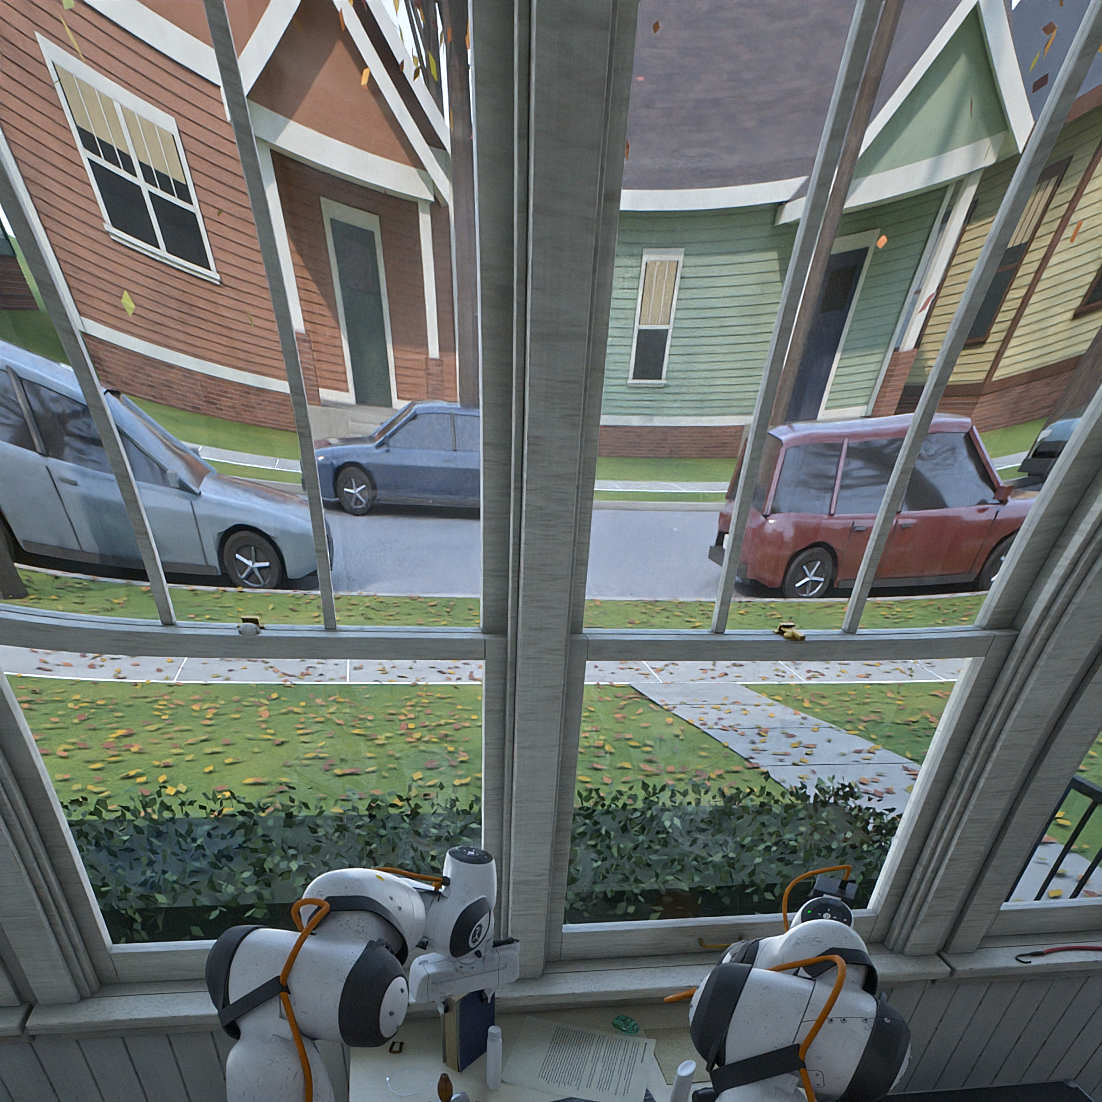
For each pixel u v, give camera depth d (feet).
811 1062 2.557
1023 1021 6.454
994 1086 5.961
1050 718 4.703
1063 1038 6.676
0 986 4.705
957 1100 5.826
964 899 5.504
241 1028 2.739
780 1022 2.561
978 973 5.662
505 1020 5.434
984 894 5.427
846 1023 2.525
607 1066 5.123
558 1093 4.910
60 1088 5.353
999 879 5.360
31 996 4.848
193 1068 5.419
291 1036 2.676
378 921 2.879
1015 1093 5.915
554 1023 5.431
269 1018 2.696
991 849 5.248
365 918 2.831
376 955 2.704
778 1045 2.574
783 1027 2.558
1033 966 5.703
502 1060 5.121
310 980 2.630
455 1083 4.937
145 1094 5.517
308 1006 2.643
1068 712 4.656
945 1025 6.339
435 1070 5.019
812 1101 2.524
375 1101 4.787
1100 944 5.933
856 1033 2.515
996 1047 6.620
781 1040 2.566
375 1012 2.634
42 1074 5.252
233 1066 2.623
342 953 2.684
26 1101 5.381
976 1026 6.406
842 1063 2.529
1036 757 4.855
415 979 4.394
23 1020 4.762
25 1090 5.317
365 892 2.835
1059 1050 6.774
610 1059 5.176
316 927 2.795
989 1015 6.342
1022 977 6.036
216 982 2.723
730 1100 2.619
